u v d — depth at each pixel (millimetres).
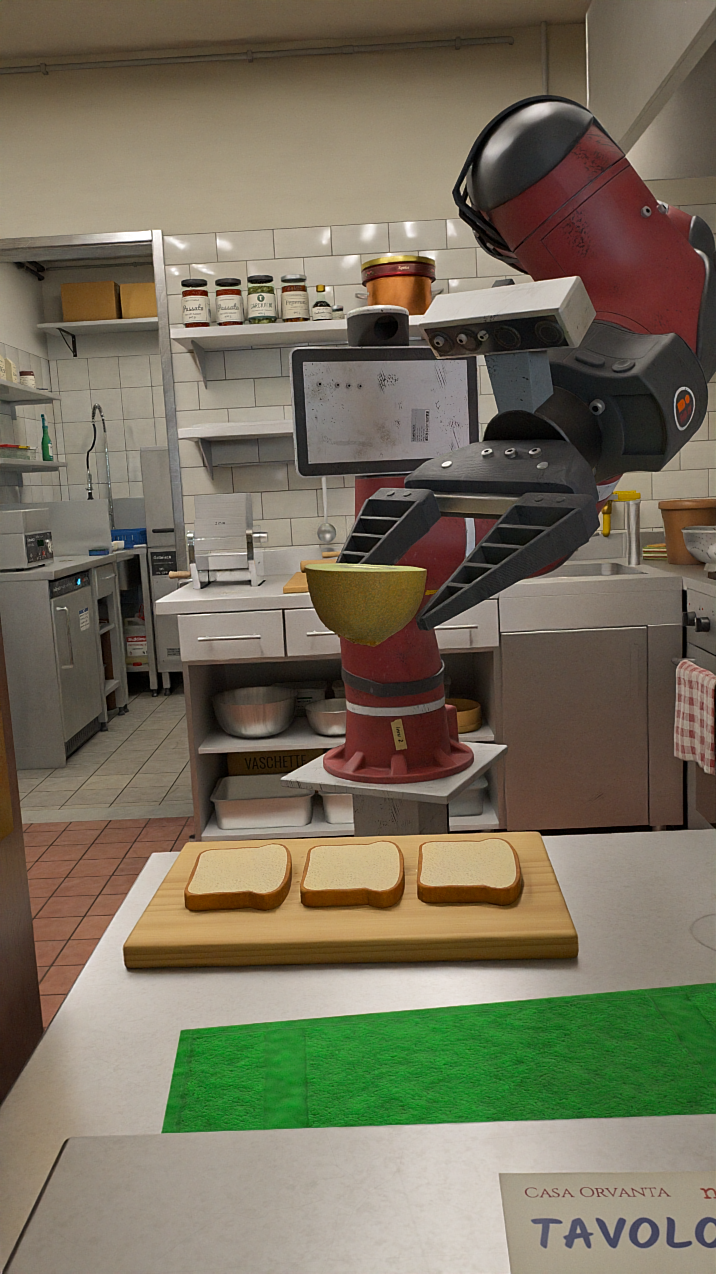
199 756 3038
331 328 3179
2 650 635
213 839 3009
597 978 609
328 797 3033
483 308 501
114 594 5396
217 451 3515
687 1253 250
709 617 2618
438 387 1291
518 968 626
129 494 6432
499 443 537
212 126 3357
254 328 3184
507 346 503
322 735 3102
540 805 2944
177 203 3396
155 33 3206
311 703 3168
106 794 4038
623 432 535
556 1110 478
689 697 2596
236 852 770
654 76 2076
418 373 1281
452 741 1358
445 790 1230
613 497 3429
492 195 598
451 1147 296
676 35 1922
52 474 6284
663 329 562
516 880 689
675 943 649
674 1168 282
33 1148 477
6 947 622
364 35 3298
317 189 3381
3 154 3382
